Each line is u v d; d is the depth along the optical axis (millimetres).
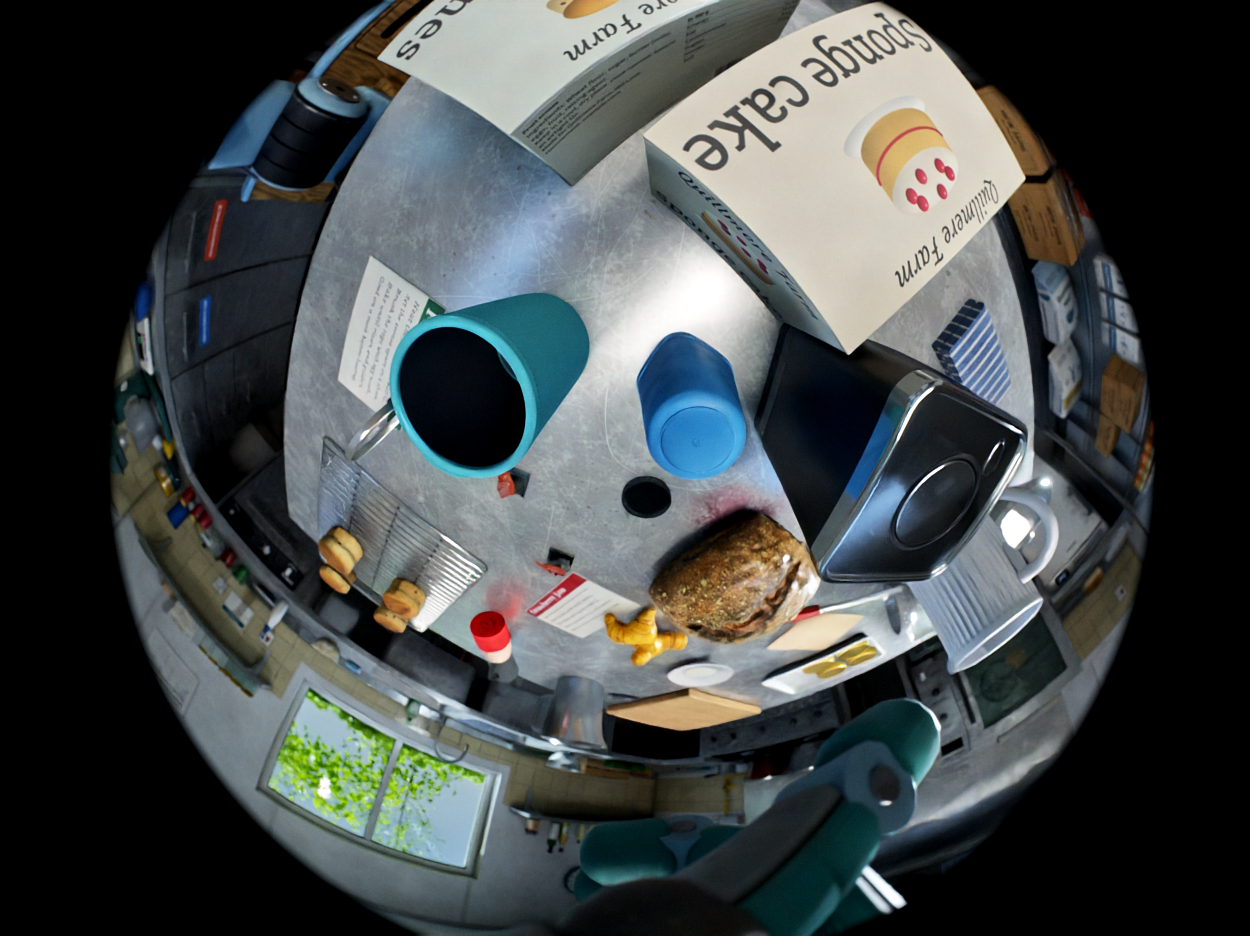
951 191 65
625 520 321
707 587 270
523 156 155
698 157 85
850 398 120
